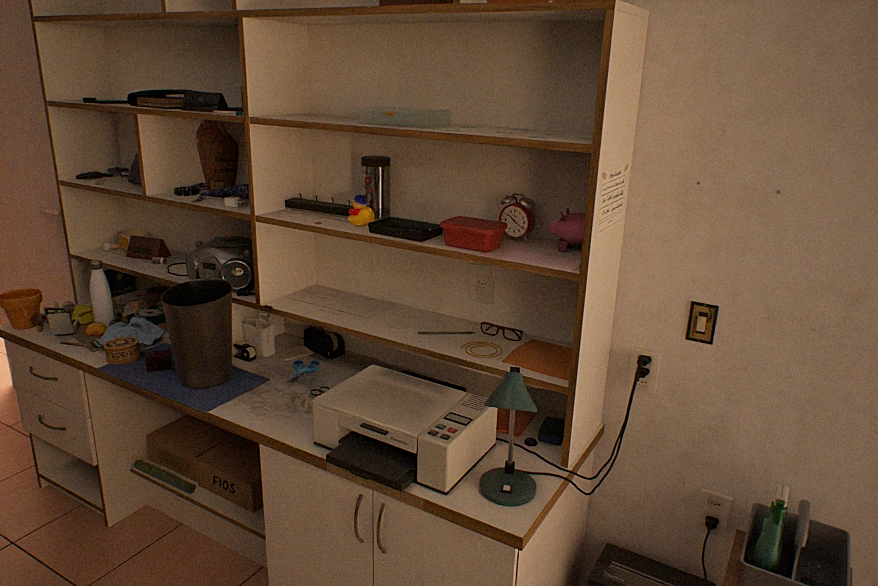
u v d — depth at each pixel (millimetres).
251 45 1934
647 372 1814
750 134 1547
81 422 2393
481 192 1943
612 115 1486
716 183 1612
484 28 1809
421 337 1935
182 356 2022
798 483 1695
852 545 1665
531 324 1970
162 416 2657
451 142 1952
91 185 2495
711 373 1738
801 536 1478
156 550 2421
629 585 1825
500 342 1915
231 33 2289
